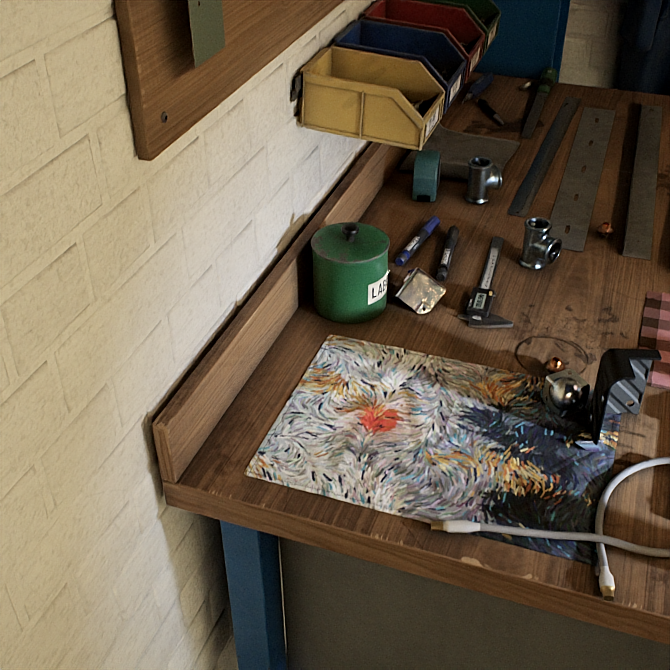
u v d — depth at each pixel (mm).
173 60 788
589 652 1014
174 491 952
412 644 1119
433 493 931
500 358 1116
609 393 938
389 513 910
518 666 1072
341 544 908
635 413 1028
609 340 1146
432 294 1192
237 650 1171
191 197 908
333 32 1205
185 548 1078
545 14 1824
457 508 915
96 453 832
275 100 1062
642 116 1721
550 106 1763
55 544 798
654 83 2223
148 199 834
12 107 625
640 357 952
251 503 922
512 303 1213
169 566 1044
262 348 1106
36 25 632
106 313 801
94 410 811
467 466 963
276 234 1154
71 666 868
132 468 908
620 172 1530
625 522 901
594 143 1622
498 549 873
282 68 1063
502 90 1830
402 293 1186
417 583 1047
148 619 1017
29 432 722
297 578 1121
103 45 712
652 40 2094
